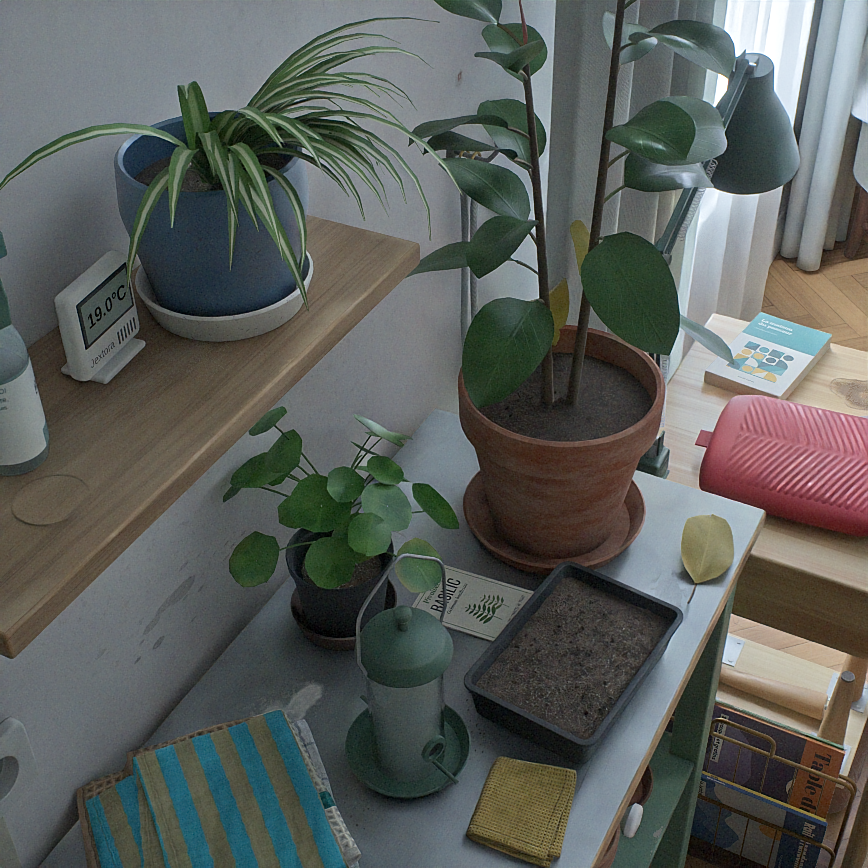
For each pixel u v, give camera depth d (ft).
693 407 5.724
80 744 3.736
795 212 10.750
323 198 4.087
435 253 4.087
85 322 2.822
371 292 3.223
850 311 10.460
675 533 4.608
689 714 5.262
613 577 4.440
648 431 4.142
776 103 5.026
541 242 3.948
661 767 5.402
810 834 5.956
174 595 3.966
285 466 3.917
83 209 3.090
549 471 4.090
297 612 4.272
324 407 4.503
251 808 3.616
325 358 4.406
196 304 2.989
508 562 4.460
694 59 3.236
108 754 3.888
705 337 3.922
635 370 4.448
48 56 2.844
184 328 3.022
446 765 3.824
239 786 3.675
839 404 5.724
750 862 6.449
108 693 3.792
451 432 5.084
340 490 3.738
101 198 3.136
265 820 3.581
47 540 2.517
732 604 4.955
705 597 4.358
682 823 5.690
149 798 3.656
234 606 4.330
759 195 9.222
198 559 4.033
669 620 4.131
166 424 2.800
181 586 3.988
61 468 2.689
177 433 2.775
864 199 10.554
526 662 3.986
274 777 3.688
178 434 2.772
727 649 7.213
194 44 3.287
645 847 5.104
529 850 3.560
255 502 4.255
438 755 3.741
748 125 5.017
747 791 5.977
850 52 9.678
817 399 5.755
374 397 4.844
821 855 6.474
